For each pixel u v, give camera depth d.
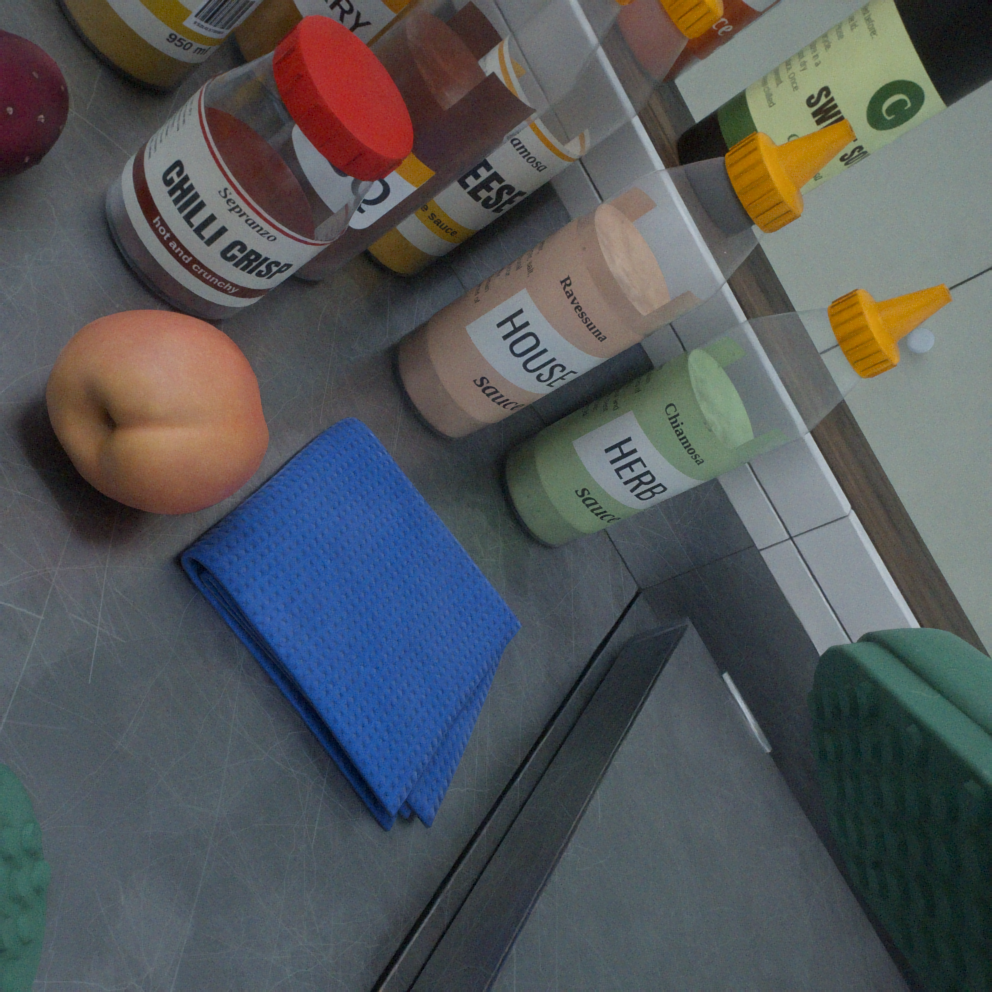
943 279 1.447
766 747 0.679
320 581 0.480
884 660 0.089
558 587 0.664
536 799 0.547
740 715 0.675
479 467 0.647
